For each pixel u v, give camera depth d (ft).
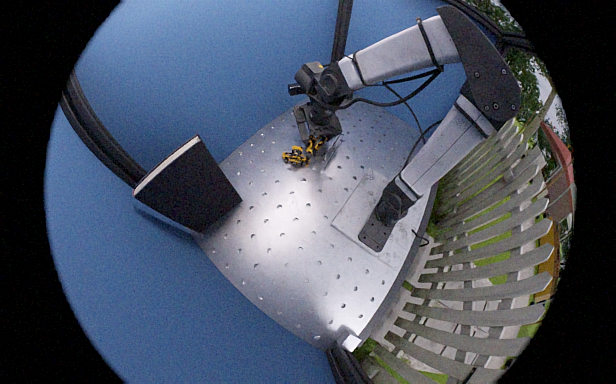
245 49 0.915
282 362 0.487
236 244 1.202
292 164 1.561
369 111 2.039
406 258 1.220
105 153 0.385
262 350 0.506
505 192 1.522
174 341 0.217
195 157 0.721
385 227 1.245
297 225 1.307
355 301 1.054
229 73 0.976
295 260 1.184
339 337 0.907
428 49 0.328
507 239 1.116
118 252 0.267
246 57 0.982
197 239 1.181
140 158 0.718
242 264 1.136
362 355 2.350
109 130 0.391
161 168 0.611
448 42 0.243
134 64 0.322
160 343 0.164
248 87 1.230
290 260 1.182
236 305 0.788
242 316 0.712
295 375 0.419
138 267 0.333
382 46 0.474
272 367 0.410
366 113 2.010
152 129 0.710
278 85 1.512
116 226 0.330
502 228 1.331
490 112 0.253
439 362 0.824
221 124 1.256
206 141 1.221
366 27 1.273
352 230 1.258
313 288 1.095
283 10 0.816
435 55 0.329
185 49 0.554
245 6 0.588
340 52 1.693
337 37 1.520
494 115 0.244
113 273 0.186
